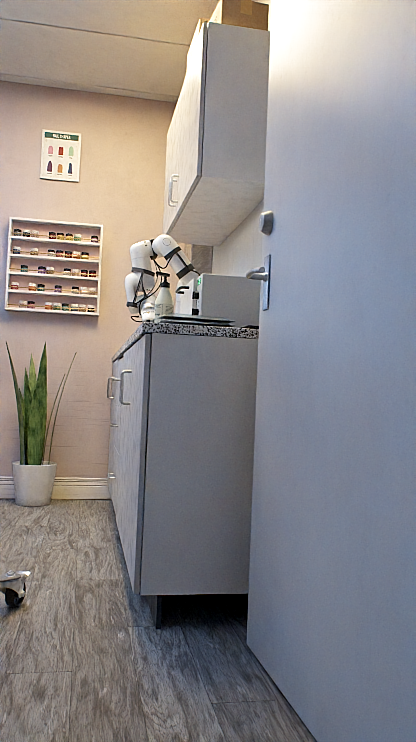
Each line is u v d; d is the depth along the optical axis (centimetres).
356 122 123.8
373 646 107.3
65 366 400.6
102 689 147.8
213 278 214.4
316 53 146.4
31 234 392.2
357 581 114.1
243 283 216.2
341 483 122.5
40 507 367.5
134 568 186.3
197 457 190.0
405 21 107.1
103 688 148.3
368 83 119.6
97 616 195.1
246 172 245.0
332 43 137.5
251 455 193.1
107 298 406.6
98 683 150.7
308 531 137.2
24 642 173.0
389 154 110.3
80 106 406.6
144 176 413.1
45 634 179.2
